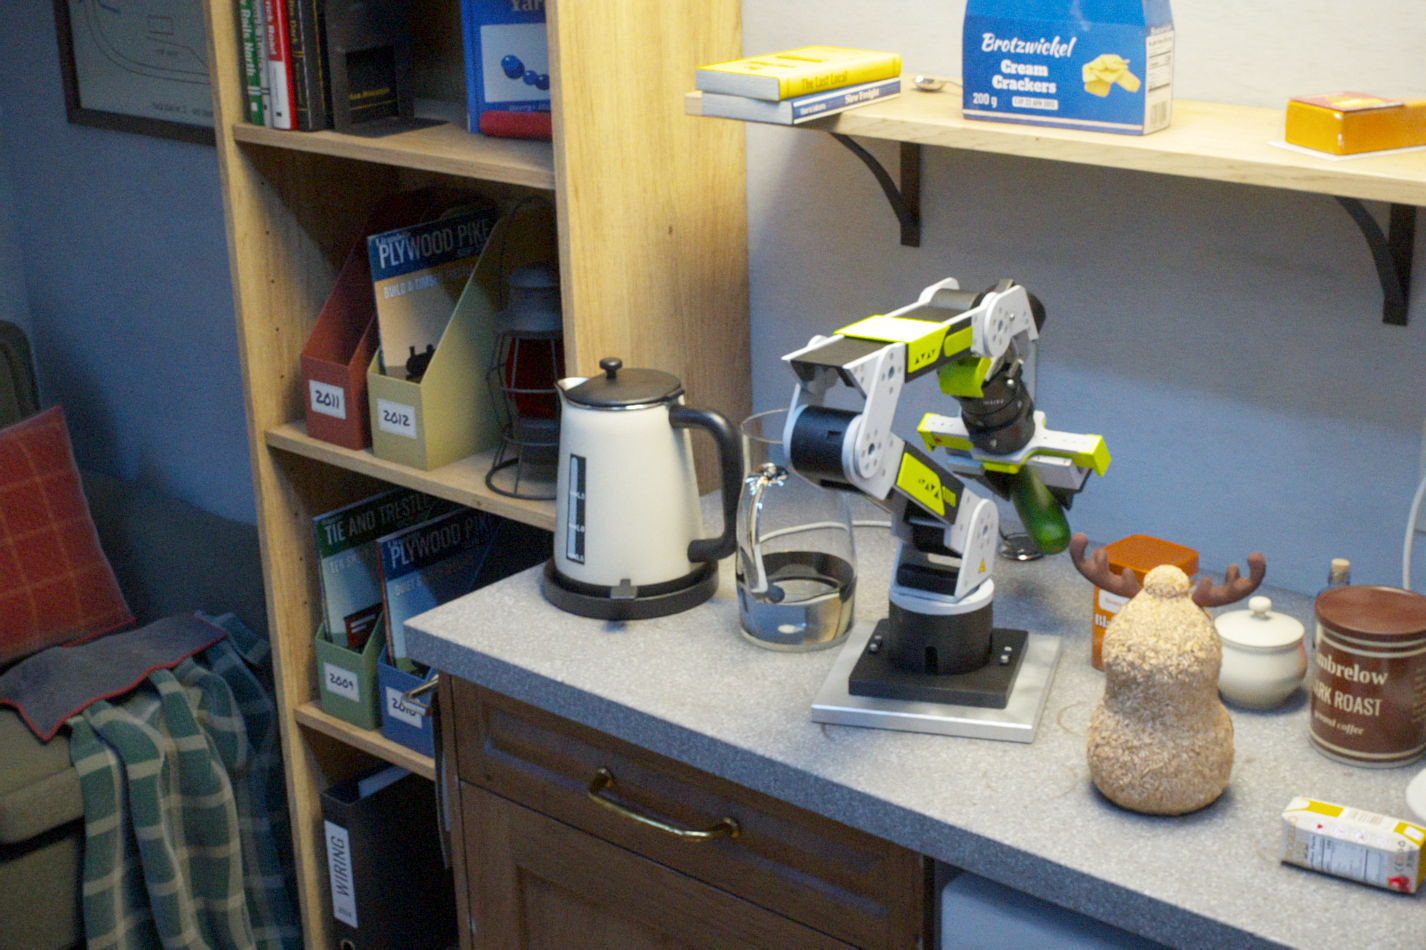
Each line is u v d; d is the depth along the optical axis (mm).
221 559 3173
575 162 2240
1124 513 2235
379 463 2614
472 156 2368
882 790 1752
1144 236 2128
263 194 2681
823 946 1897
